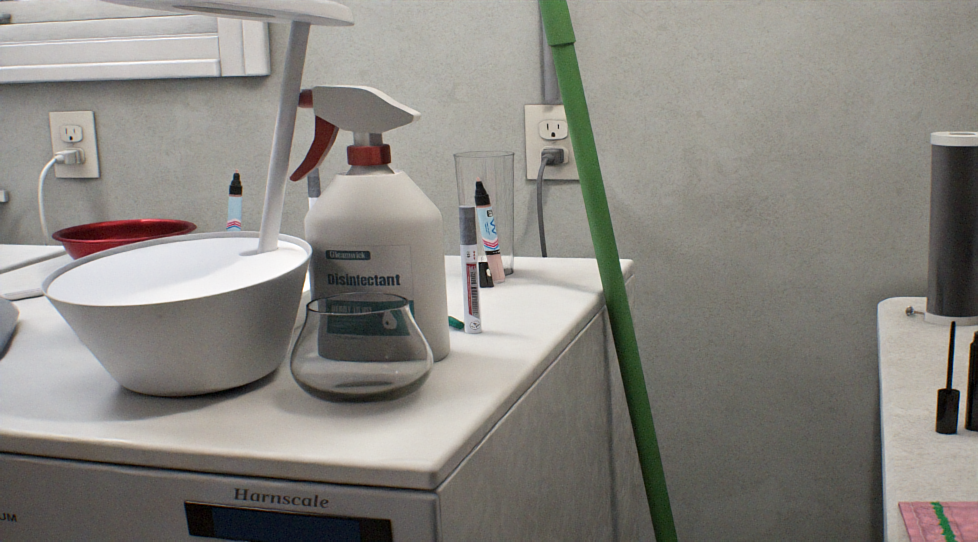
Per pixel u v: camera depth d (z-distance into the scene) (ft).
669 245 4.979
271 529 2.545
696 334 5.034
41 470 2.665
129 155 5.451
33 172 5.589
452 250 5.195
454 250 5.193
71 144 5.488
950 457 2.927
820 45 4.673
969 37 4.541
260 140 5.286
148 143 5.415
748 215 4.879
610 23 4.837
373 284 3.131
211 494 2.570
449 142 5.094
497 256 4.195
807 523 5.105
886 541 2.552
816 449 5.026
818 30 4.662
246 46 5.143
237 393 2.966
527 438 3.136
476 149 5.074
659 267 5.008
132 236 4.864
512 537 3.007
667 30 4.792
